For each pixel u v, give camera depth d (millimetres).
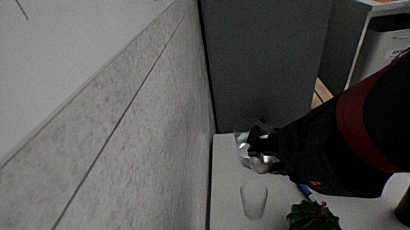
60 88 111
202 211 538
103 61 151
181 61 430
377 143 146
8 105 85
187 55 499
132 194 190
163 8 310
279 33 794
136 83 216
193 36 611
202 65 768
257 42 821
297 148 212
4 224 86
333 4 1805
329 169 170
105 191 152
